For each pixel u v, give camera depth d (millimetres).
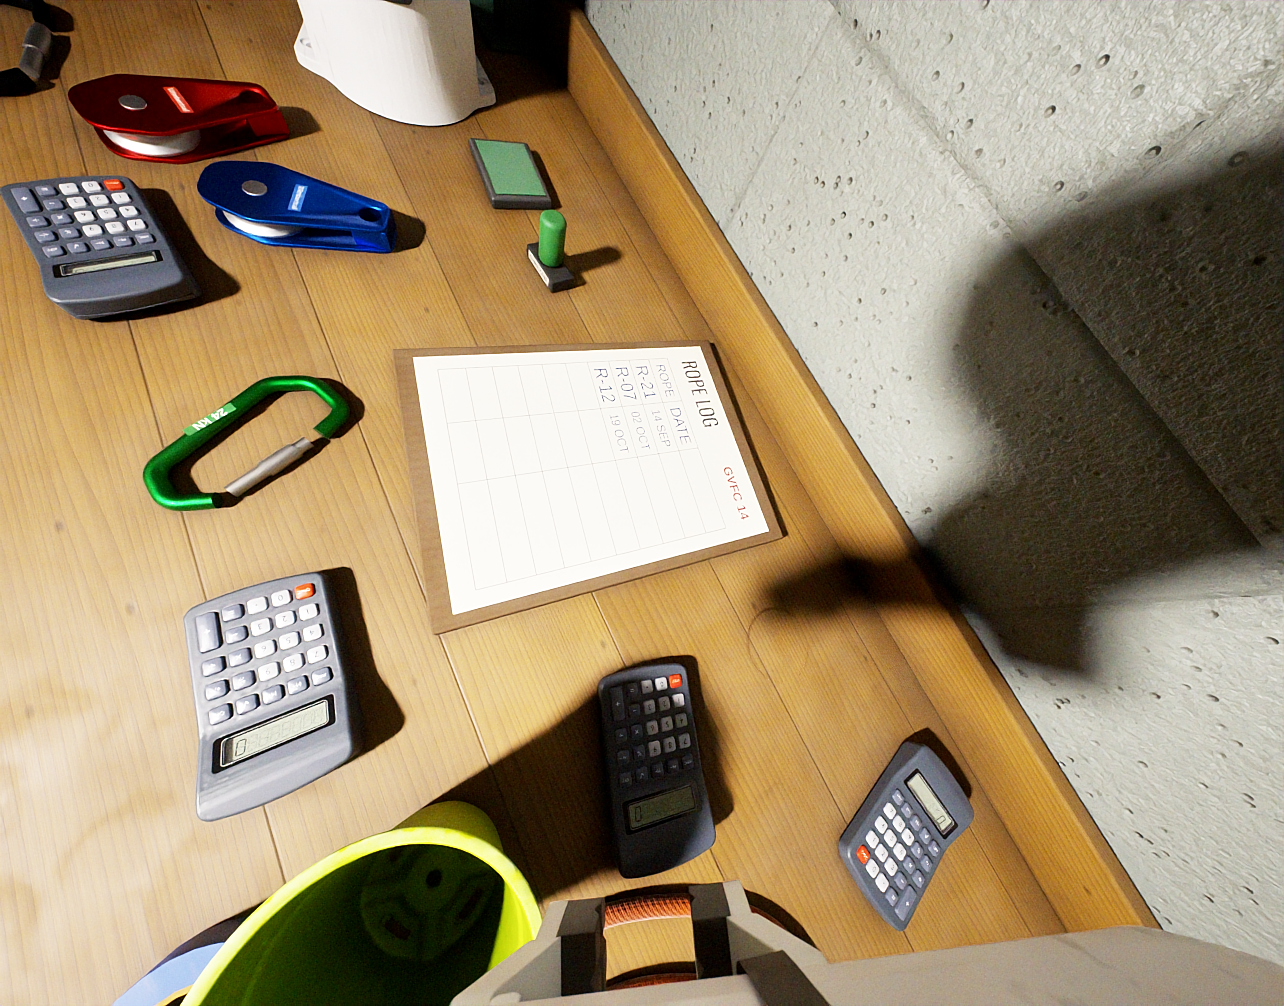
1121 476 231
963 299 264
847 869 303
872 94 266
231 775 206
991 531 300
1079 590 267
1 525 224
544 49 524
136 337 275
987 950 67
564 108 505
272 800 208
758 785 304
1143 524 230
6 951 179
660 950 252
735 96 350
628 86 443
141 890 197
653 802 267
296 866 216
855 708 351
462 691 265
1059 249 220
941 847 318
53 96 312
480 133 444
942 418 301
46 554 226
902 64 249
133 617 228
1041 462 260
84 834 197
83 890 191
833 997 61
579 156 483
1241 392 188
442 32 382
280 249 328
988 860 342
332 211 329
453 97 422
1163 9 171
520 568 291
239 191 310
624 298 428
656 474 353
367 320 331
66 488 238
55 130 304
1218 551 210
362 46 368
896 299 298
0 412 240
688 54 375
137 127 302
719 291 418
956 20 222
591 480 332
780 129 327
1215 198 176
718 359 441
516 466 316
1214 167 173
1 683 205
